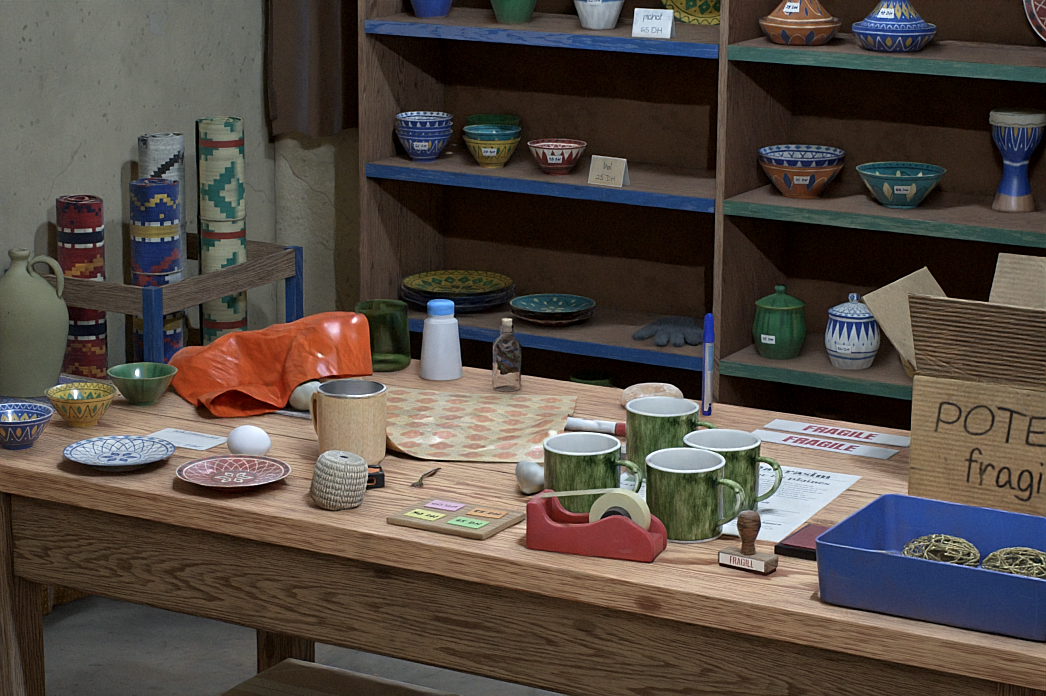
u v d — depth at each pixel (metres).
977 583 2.631
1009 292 3.231
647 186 5.490
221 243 5.620
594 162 5.521
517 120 5.841
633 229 5.840
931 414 3.048
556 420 3.387
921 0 5.394
